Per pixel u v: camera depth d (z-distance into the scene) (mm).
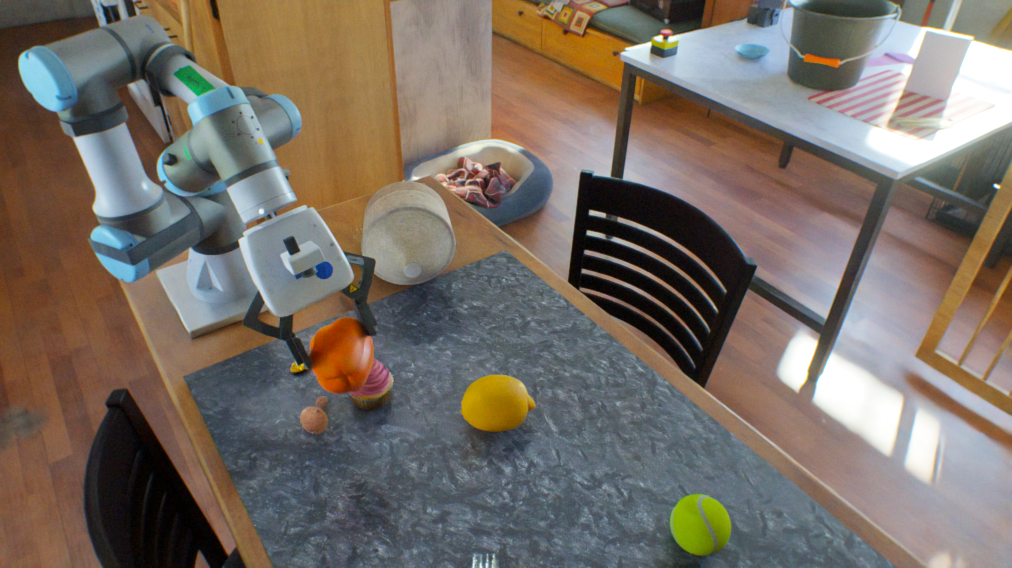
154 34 924
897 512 1908
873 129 2019
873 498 1943
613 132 3785
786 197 3247
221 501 858
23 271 2751
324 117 2446
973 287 2711
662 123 3880
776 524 837
